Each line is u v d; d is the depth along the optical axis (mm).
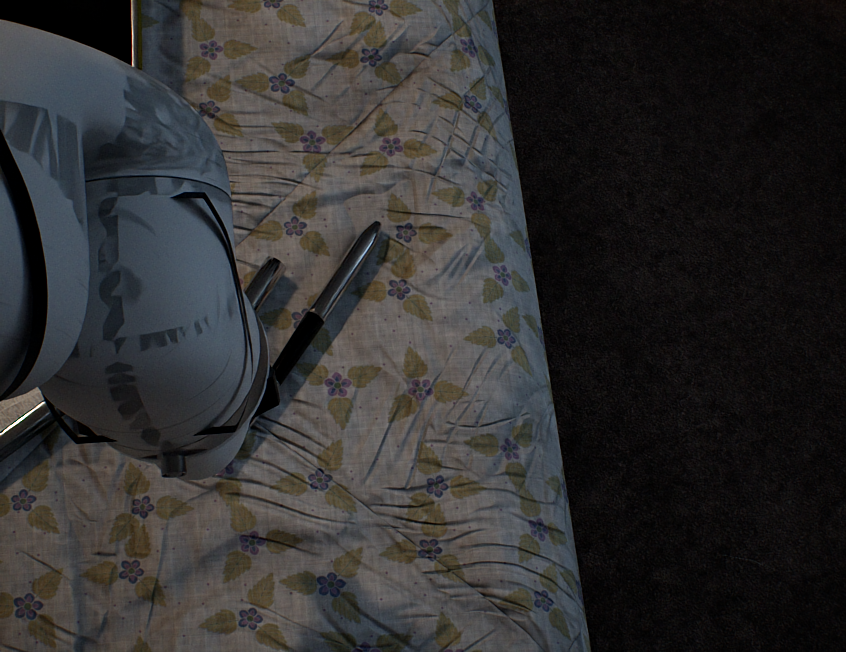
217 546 1047
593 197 1804
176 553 1044
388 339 1101
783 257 1789
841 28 1894
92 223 831
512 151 1192
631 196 1807
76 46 805
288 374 1090
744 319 1762
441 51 1182
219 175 862
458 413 1086
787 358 1748
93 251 825
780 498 1694
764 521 1685
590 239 1786
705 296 1769
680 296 1768
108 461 1063
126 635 1025
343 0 1190
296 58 1171
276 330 1100
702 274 1778
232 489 1061
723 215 1804
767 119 1848
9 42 772
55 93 775
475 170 1154
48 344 764
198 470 941
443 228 1131
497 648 1034
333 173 1141
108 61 817
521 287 1139
